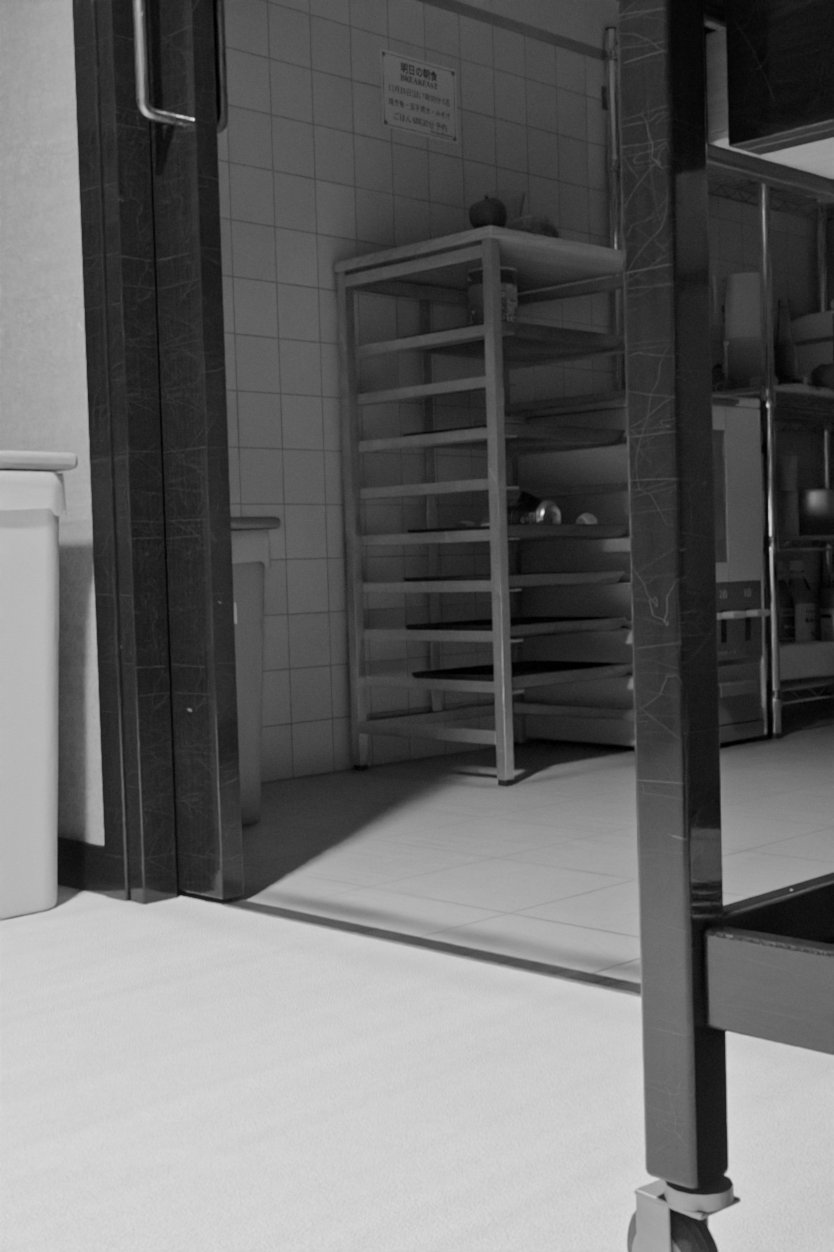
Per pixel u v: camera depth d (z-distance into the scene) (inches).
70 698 75.71
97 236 71.30
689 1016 29.88
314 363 114.33
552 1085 45.43
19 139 76.45
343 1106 44.19
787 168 33.36
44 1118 43.95
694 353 29.72
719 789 30.41
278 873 78.08
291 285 112.75
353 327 115.17
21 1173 39.96
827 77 28.71
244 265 109.73
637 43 29.57
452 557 124.64
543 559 127.42
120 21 70.30
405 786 107.17
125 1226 36.54
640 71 29.55
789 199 155.82
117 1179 39.38
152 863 71.87
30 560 69.49
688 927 29.81
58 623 71.26
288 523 112.72
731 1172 38.65
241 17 109.37
